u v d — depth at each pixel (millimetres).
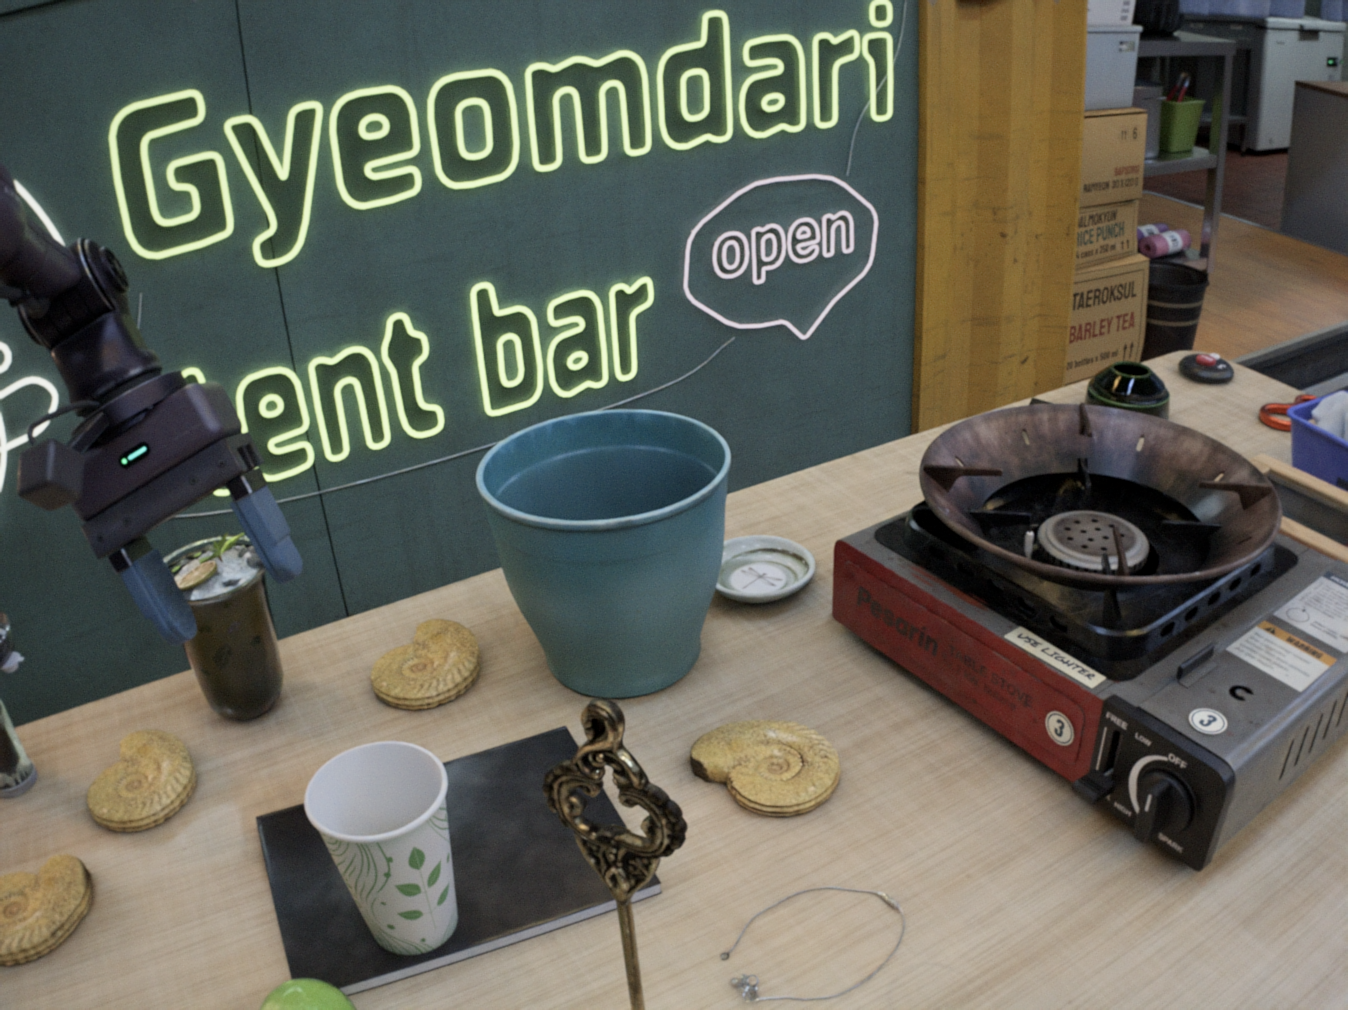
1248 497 787
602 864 437
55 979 613
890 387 2099
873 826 722
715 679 867
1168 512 884
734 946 641
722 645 904
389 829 655
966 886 671
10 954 615
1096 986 594
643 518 743
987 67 1911
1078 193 2116
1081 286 2386
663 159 1672
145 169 1289
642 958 638
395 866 584
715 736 782
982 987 603
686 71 1626
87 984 612
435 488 1711
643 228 1706
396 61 1408
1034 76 1986
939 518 777
